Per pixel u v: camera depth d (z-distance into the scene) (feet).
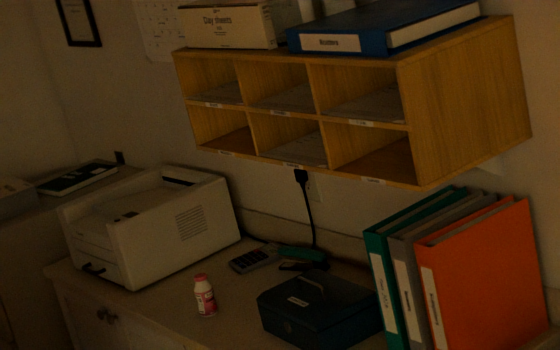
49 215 10.675
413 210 6.918
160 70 10.231
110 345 9.737
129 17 10.345
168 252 9.277
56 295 10.829
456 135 6.132
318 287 7.403
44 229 10.661
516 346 6.744
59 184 11.263
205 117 8.051
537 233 6.833
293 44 6.640
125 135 11.453
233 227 9.677
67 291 10.098
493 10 6.420
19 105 12.340
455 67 6.059
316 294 7.534
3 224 10.556
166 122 10.541
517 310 6.703
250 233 9.884
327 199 8.689
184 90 7.911
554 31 6.097
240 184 9.785
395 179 6.245
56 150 12.688
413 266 6.466
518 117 6.434
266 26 6.949
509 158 6.785
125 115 11.263
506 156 6.800
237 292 8.652
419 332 6.610
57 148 12.693
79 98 12.100
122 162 11.763
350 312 7.236
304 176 8.720
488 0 6.423
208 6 7.349
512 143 6.430
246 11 7.014
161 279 9.314
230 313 8.286
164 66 10.134
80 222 9.705
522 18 6.257
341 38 6.220
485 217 6.522
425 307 6.572
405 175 6.273
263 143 7.375
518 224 6.601
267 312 7.682
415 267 6.478
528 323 6.780
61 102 12.587
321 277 7.804
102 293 9.315
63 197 11.004
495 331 6.612
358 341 7.316
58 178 11.513
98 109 11.780
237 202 9.962
